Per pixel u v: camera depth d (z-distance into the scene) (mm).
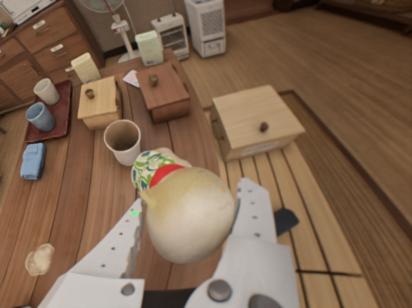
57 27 1078
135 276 174
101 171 330
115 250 53
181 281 113
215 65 622
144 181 88
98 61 1207
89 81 482
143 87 288
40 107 502
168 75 252
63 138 455
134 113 337
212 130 311
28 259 323
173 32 792
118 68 438
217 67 606
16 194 460
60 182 387
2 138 2081
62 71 1413
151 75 262
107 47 1437
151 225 56
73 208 328
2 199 1513
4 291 303
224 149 266
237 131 211
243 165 204
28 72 1556
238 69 444
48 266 286
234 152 222
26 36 1220
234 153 224
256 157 167
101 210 285
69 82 533
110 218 265
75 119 461
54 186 392
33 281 283
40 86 562
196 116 220
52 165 431
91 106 367
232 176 230
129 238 56
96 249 59
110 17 1168
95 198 307
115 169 309
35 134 537
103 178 318
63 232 312
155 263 165
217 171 152
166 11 850
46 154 467
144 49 327
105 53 1495
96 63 1225
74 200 337
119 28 1019
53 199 374
